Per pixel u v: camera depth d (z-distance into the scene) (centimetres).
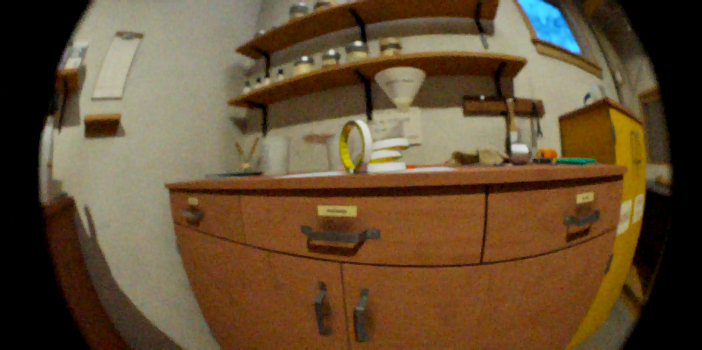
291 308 42.8
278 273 42.8
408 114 83.7
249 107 104.4
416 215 32.9
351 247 36.7
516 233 27.4
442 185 30.0
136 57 35.3
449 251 31.4
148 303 39.7
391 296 34.9
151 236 53.8
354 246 36.5
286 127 103.6
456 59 61.2
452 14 69.6
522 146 36.9
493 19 63.6
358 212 35.9
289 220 40.6
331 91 94.8
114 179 35.9
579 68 46.8
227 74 96.4
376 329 36.3
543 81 61.2
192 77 73.8
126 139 42.0
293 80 78.4
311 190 38.5
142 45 35.8
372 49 87.2
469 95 75.8
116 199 36.6
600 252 17.0
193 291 63.0
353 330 38.0
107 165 31.5
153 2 25.8
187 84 71.8
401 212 33.6
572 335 15.7
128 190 44.0
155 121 57.3
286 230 41.0
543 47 55.9
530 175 25.0
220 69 90.8
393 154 37.7
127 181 43.6
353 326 37.9
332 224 37.6
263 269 44.3
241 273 47.5
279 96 95.3
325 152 97.4
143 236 49.3
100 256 19.4
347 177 34.5
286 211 40.6
